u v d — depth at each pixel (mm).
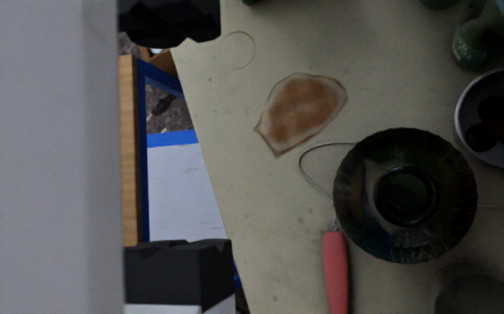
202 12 73
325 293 557
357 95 562
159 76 741
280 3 602
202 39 85
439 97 532
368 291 542
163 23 80
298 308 567
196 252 65
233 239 600
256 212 593
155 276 67
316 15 586
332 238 544
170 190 1249
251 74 608
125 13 72
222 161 613
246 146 603
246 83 610
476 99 514
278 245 580
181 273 65
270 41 603
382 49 556
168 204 1248
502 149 502
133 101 659
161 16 75
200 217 1215
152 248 73
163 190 1256
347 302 535
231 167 608
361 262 546
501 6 253
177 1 69
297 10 594
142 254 68
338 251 540
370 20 563
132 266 68
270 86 599
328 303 555
